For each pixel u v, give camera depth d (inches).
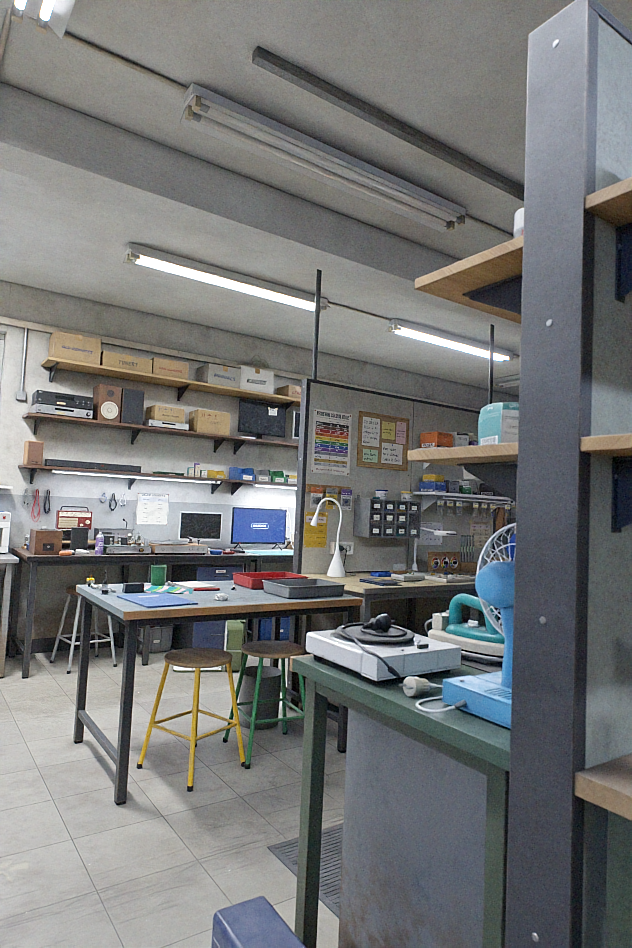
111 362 185.79
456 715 42.94
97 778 102.42
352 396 155.02
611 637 35.88
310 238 124.54
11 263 165.88
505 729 40.58
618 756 35.96
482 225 129.75
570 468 34.67
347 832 56.61
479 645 57.90
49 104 96.66
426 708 44.18
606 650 35.55
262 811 93.97
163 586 120.11
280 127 99.62
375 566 157.79
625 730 36.46
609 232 36.95
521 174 111.32
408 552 164.44
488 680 45.92
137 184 104.38
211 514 208.24
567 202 36.16
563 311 35.82
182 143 106.68
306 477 146.41
